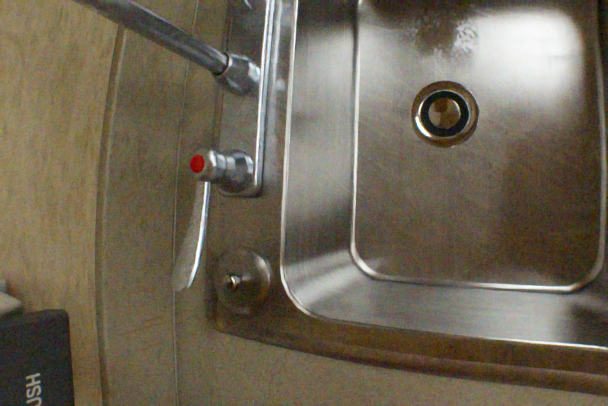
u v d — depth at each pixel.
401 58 0.470
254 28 0.349
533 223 0.394
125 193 0.342
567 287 0.373
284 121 0.347
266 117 0.356
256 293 0.345
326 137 0.420
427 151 0.454
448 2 0.442
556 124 0.384
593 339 0.240
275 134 0.350
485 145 0.422
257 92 0.344
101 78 0.321
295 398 0.335
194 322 0.392
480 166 0.424
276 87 0.352
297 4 0.350
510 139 0.409
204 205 0.302
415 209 0.458
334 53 0.434
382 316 0.327
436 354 0.278
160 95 0.377
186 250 0.293
